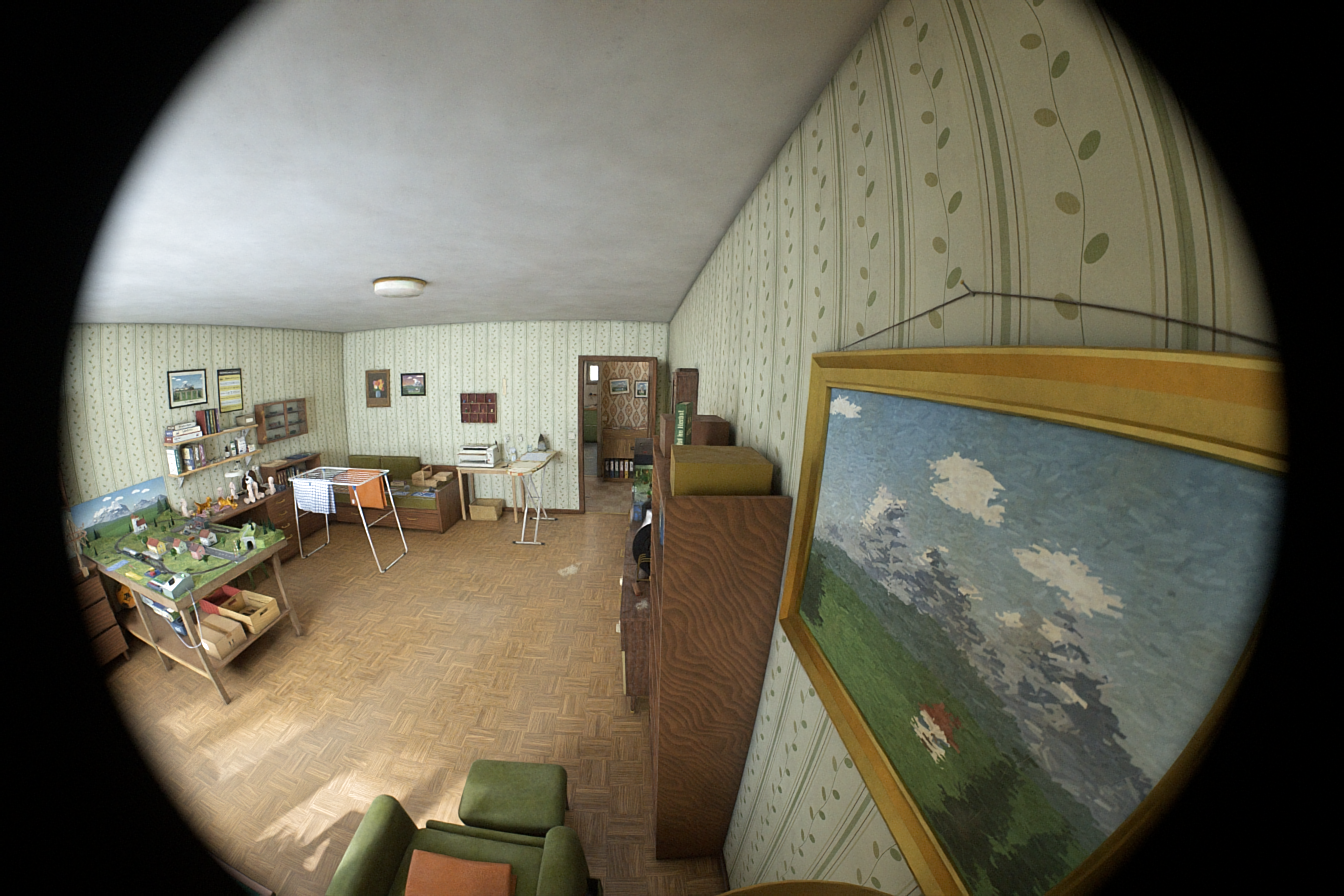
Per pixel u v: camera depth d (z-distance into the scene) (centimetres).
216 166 46.5
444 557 363.9
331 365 421.2
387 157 74.1
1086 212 17.6
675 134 80.1
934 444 38.9
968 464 33.5
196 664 116.2
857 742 44.2
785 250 86.6
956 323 35.4
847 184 55.1
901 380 44.1
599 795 144.0
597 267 216.9
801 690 70.6
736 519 83.3
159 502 169.1
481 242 158.6
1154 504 14.3
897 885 28.5
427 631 247.8
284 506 294.7
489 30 40.5
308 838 78.4
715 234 155.7
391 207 105.5
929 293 39.4
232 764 90.0
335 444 439.9
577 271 225.6
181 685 112.1
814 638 64.8
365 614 250.0
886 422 48.6
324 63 34.9
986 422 31.1
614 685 222.1
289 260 130.7
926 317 40.4
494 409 480.2
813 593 67.9
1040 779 17.4
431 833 80.0
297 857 67.4
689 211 131.5
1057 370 21.8
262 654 171.8
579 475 505.7
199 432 208.3
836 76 51.1
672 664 89.9
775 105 64.9
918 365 40.0
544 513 475.9
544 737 175.5
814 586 67.7
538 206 124.0
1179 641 10.6
